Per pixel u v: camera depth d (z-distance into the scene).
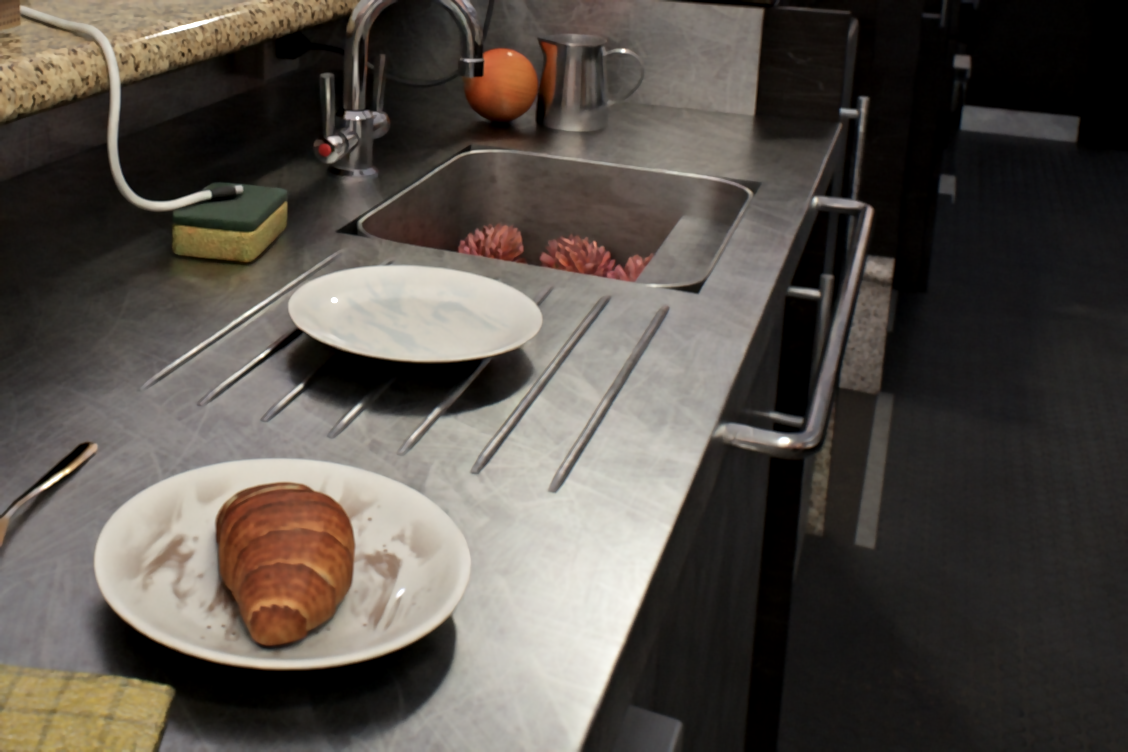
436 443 0.699
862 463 2.383
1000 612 1.947
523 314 0.835
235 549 0.541
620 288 0.934
